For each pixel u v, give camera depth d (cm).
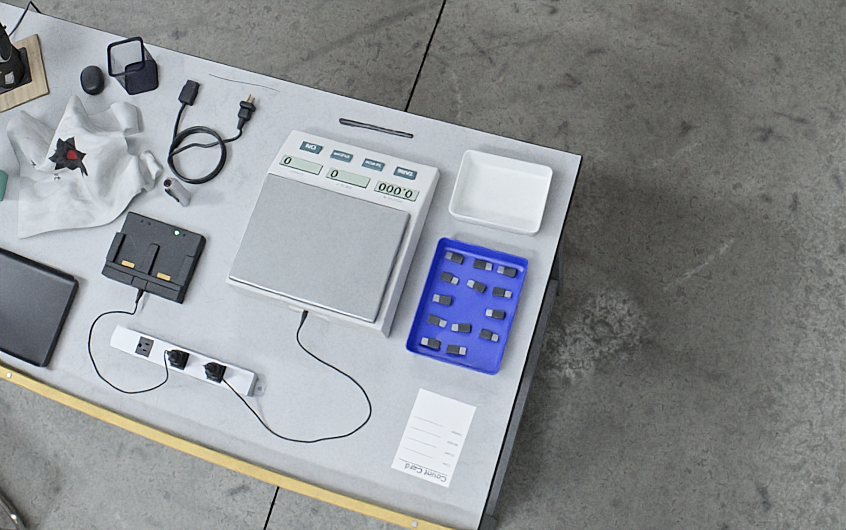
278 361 180.4
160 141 201.3
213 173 196.0
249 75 208.5
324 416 175.6
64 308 181.2
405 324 184.0
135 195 195.6
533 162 199.4
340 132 202.4
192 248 187.7
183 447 166.2
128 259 186.4
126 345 178.0
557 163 199.2
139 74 199.8
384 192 188.2
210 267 188.8
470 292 186.6
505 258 188.2
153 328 182.8
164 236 188.8
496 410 176.5
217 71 208.9
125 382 177.6
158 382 177.8
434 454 172.6
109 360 179.5
